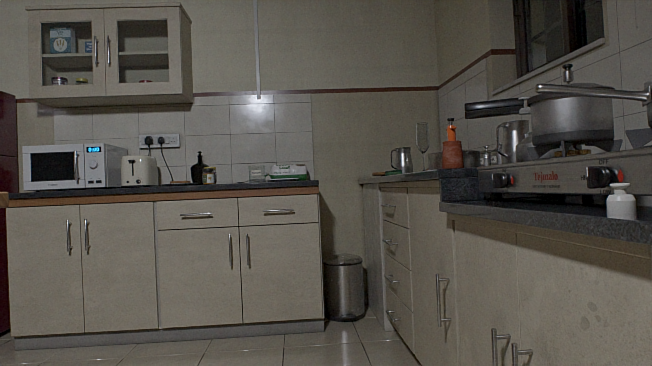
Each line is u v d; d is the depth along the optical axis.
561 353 0.783
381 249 2.383
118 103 2.769
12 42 2.791
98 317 2.295
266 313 2.361
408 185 1.759
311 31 2.939
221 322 2.342
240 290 2.353
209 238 2.346
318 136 2.929
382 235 2.385
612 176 0.723
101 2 2.839
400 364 1.935
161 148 2.799
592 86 1.015
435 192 1.461
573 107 1.032
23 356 2.206
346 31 2.957
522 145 1.453
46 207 2.286
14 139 2.709
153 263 2.322
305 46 2.934
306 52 2.934
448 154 1.364
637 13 1.240
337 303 2.594
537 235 0.828
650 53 1.201
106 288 2.301
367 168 2.949
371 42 2.968
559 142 1.064
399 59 2.981
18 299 2.266
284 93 2.917
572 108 1.033
